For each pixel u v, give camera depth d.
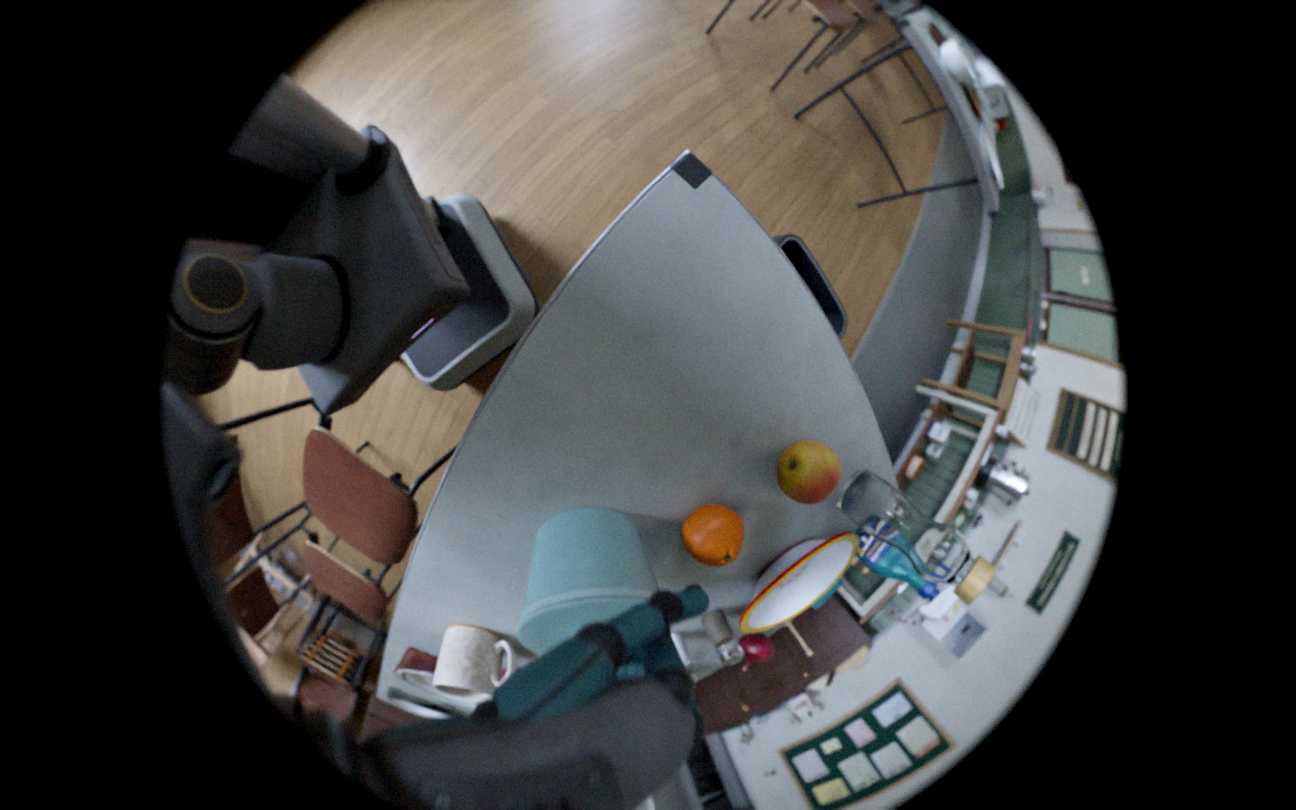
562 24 0.406
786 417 0.220
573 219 0.737
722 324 0.179
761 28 0.497
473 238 0.493
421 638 0.218
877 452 0.292
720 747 1.515
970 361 1.285
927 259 1.176
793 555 0.270
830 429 0.243
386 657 0.225
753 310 0.182
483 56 0.402
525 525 0.193
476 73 0.433
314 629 0.500
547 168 0.658
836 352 0.214
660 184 0.141
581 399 0.173
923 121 0.796
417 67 0.328
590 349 0.164
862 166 0.863
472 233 0.489
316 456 0.348
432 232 0.226
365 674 0.608
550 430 0.174
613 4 0.385
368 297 0.195
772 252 0.171
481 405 0.158
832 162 0.831
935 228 1.125
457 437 0.857
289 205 0.103
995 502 0.818
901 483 1.444
